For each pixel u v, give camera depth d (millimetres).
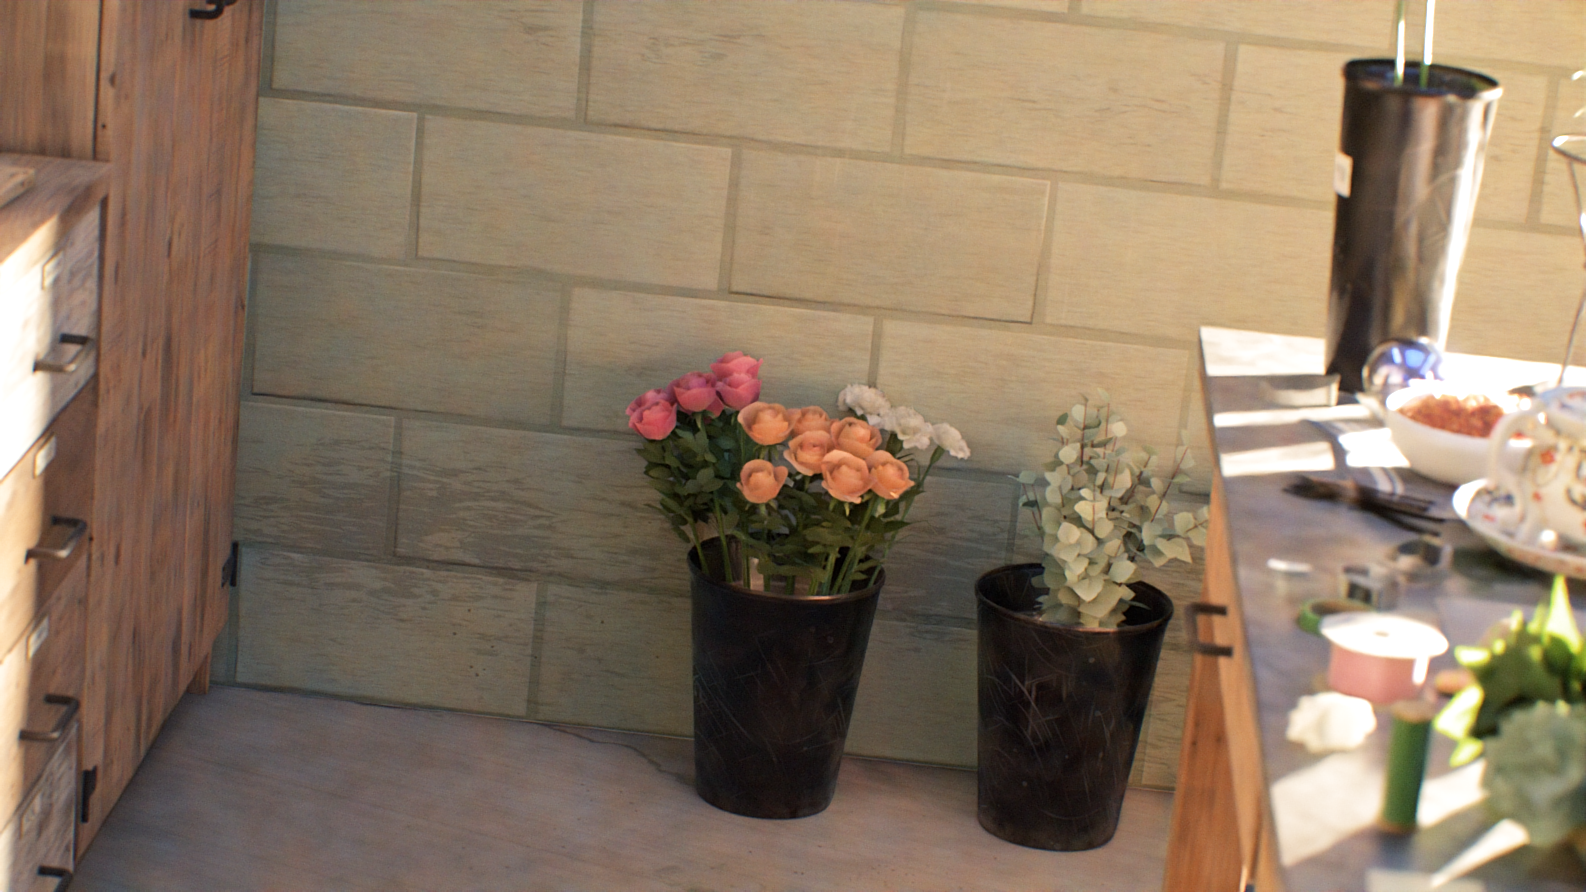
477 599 5179
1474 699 2705
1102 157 4958
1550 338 4985
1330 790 2678
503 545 5154
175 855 4677
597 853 4808
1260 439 3509
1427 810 2658
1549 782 2531
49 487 4012
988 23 4920
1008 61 4931
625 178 5006
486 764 5057
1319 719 2737
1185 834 3922
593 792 4999
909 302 5026
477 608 5182
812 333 5046
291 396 5116
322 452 5135
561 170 5009
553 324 5066
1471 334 4991
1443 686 2885
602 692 5203
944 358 5045
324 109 5005
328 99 5003
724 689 4916
